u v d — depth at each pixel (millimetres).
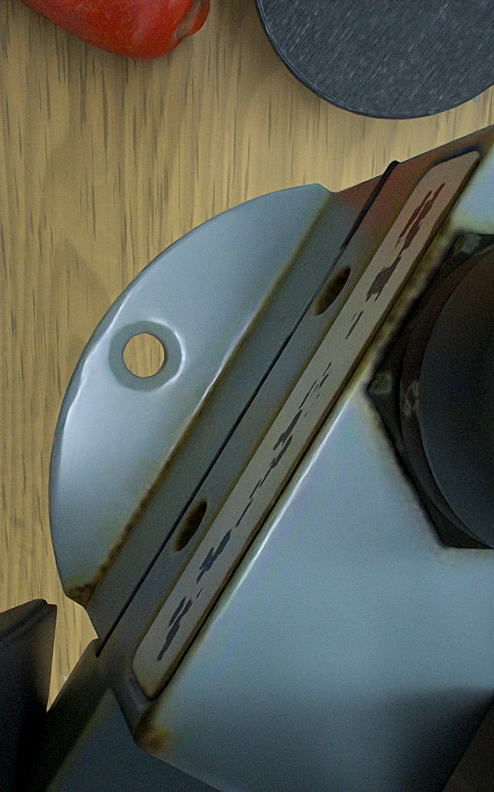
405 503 93
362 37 248
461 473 78
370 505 92
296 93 294
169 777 105
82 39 271
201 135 303
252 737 91
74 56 302
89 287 328
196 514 112
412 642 94
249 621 90
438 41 245
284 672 91
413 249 96
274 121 298
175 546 110
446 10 243
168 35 265
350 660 92
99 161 312
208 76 297
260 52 291
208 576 95
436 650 94
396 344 91
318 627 91
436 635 94
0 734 98
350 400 91
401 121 291
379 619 93
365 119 292
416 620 94
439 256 92
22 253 328
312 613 91
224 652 89
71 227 322
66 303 331
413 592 93
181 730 89
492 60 244
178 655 90
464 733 96
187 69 297
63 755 103
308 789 92
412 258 94
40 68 306
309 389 100
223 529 99
